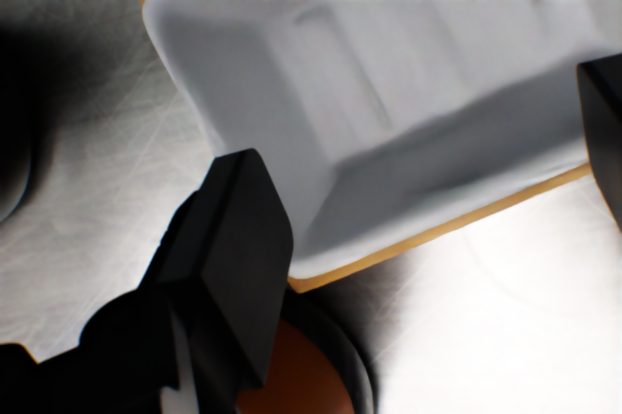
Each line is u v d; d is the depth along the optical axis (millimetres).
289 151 173
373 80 171
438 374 213
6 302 283
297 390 183
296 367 189
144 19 161
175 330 71
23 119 241
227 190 97
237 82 168
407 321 212
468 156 151
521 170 137
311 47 172
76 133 241
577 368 195
